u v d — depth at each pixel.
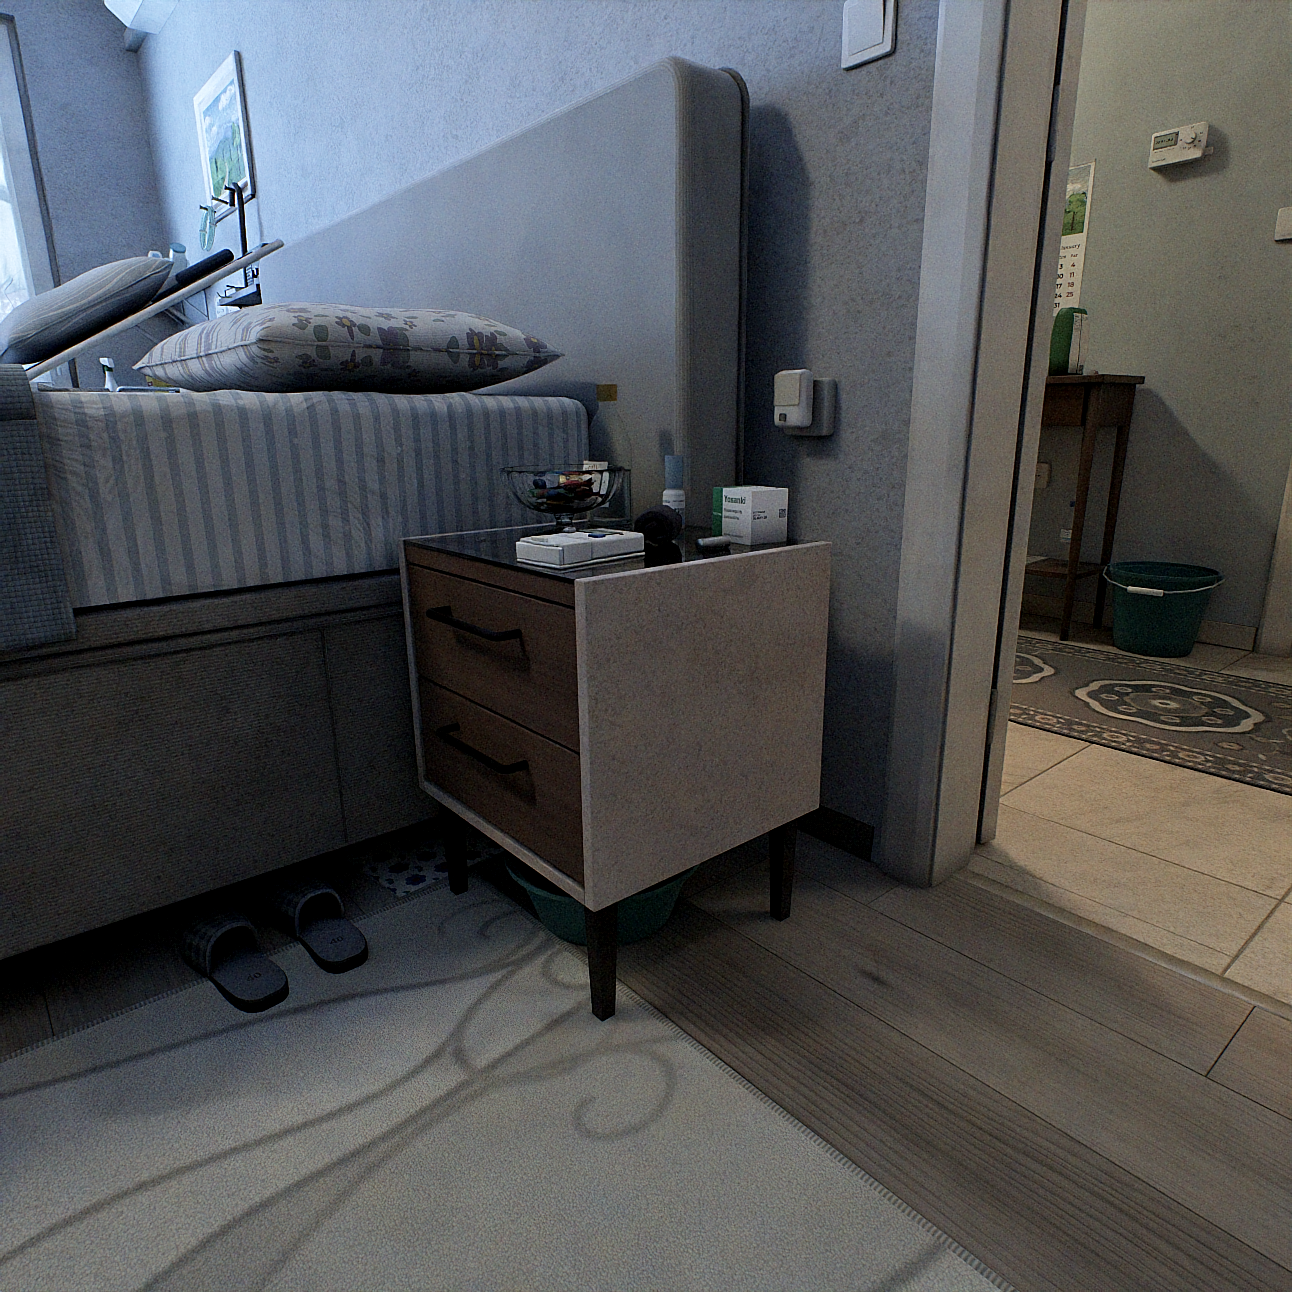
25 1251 0.737
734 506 1.071
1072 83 1.122
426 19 1.943
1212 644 2.634
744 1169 0.809
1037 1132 0.850
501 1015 1.022
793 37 1.213
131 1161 0.826
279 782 1.148
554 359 1.361
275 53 2.637
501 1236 0.745
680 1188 0.789
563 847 0.964
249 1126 0.865
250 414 1.045
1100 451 2.786
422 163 2.071
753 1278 0.706
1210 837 1.438
